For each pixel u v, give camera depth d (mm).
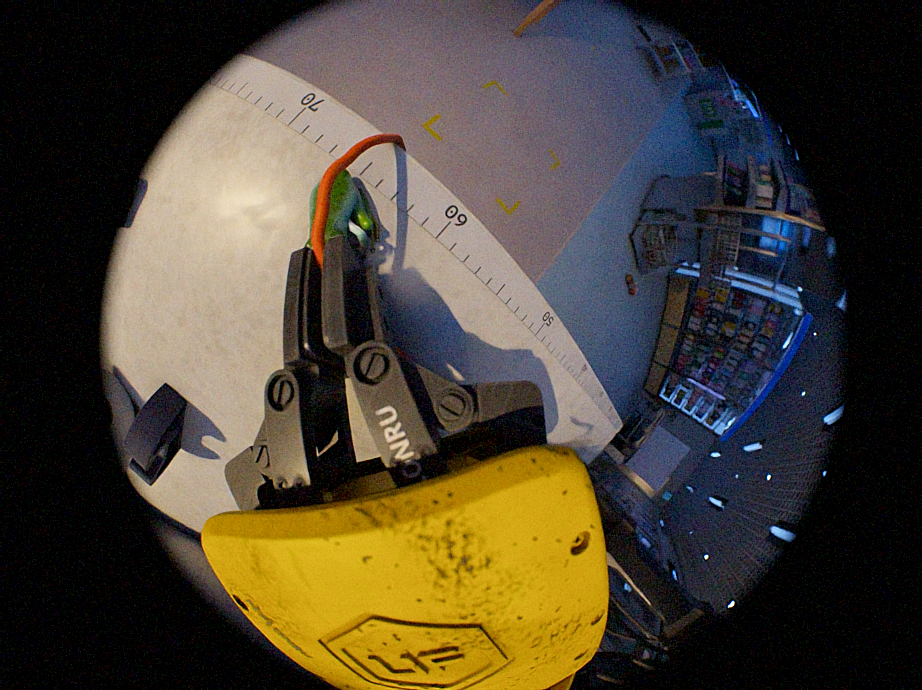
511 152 775
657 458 3026
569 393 205
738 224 563
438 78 464
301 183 53
